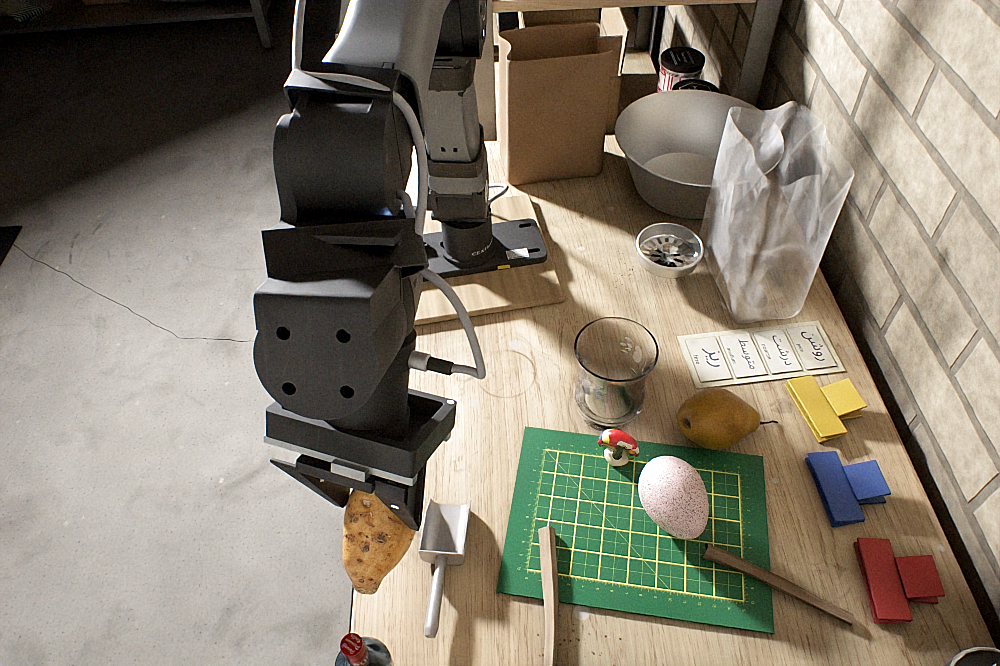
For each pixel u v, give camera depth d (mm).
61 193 2340
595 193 1007
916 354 739
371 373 340
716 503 694
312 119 369
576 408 774
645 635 619
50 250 2159
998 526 624
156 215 2251
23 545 1539
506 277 890
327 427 432
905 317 756
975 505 655
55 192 2345
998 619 627
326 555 1514
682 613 627
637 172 938
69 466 1667
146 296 2021
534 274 893
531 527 683
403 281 408
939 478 709
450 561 658
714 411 693
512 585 647
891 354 787
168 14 2806
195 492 1616
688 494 640
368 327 331
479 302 864
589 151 994
